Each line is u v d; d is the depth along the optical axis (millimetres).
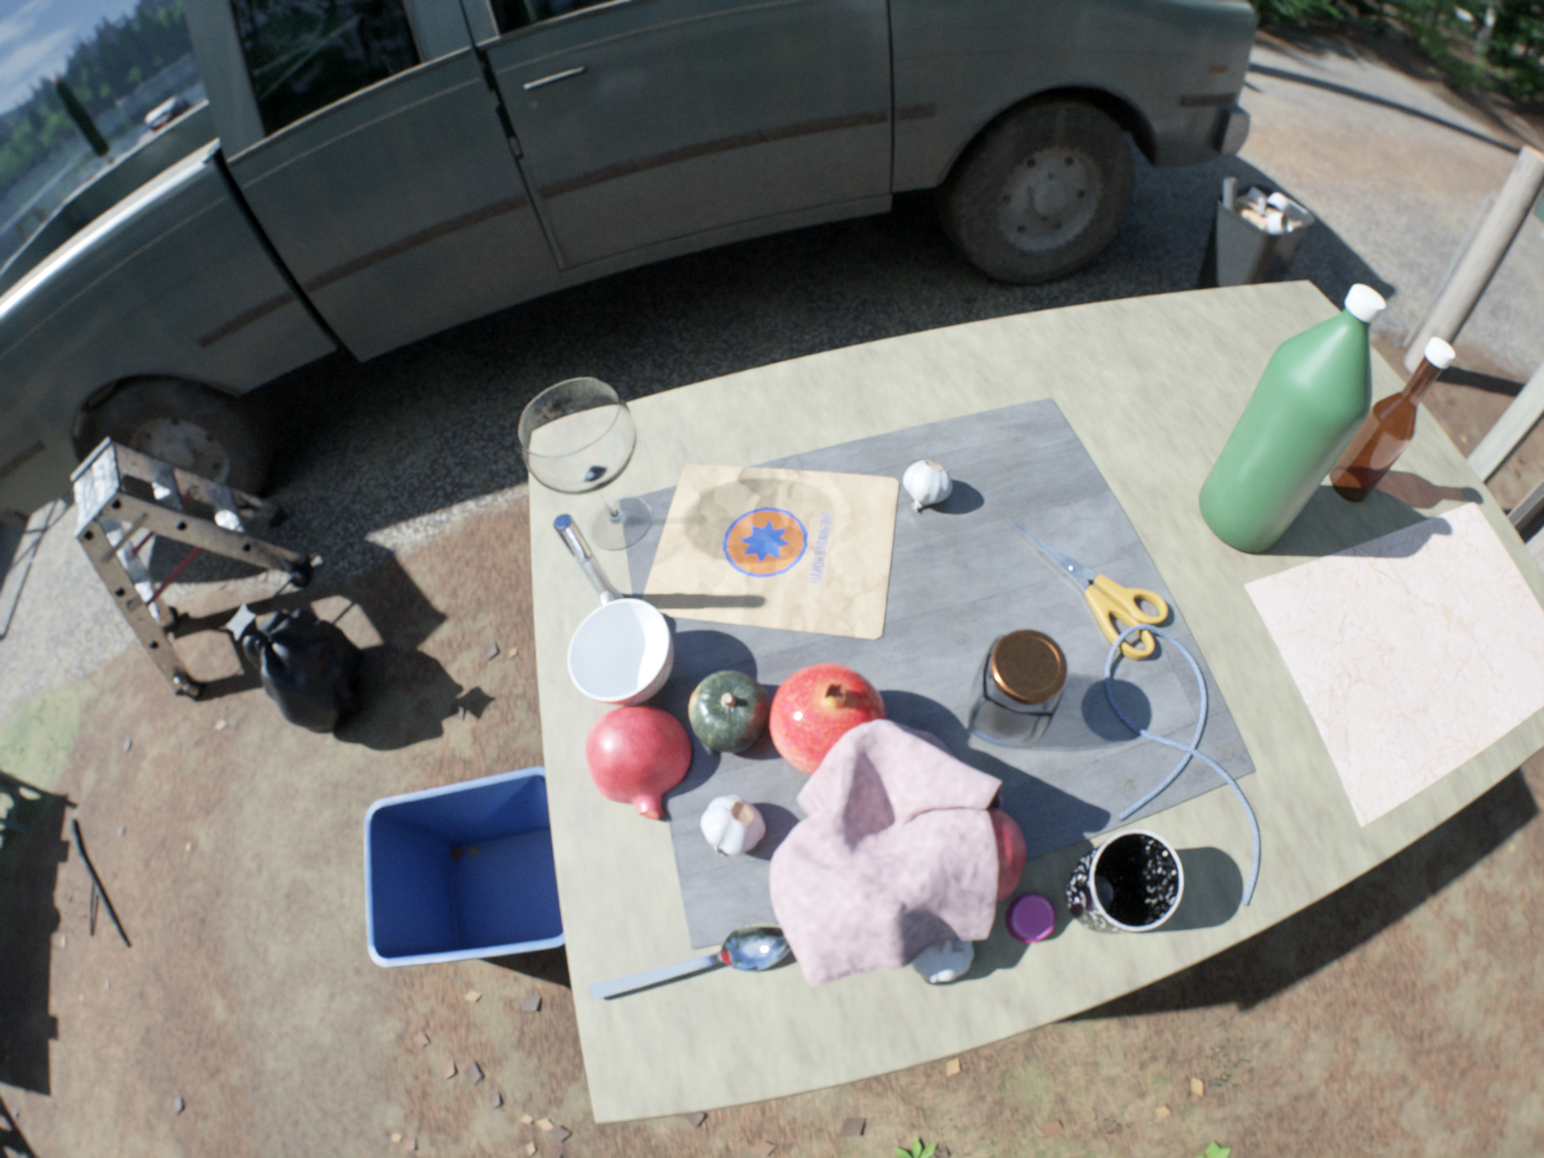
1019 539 677
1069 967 479
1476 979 1020
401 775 1785
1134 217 2634
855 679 543
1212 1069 1131
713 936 534
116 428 1911
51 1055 1386
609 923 552
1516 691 484
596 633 653
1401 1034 1028
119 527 1800
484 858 1638
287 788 1811
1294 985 1173
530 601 2010
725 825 534
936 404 787
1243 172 2832
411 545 2203
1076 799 543
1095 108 1792
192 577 2353
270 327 1844
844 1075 466
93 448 2035
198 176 1361
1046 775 558
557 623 710
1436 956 1089
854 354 848
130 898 1676
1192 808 521
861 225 2771
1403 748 495
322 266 1734
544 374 2537
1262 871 480
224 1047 1417
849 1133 1213
